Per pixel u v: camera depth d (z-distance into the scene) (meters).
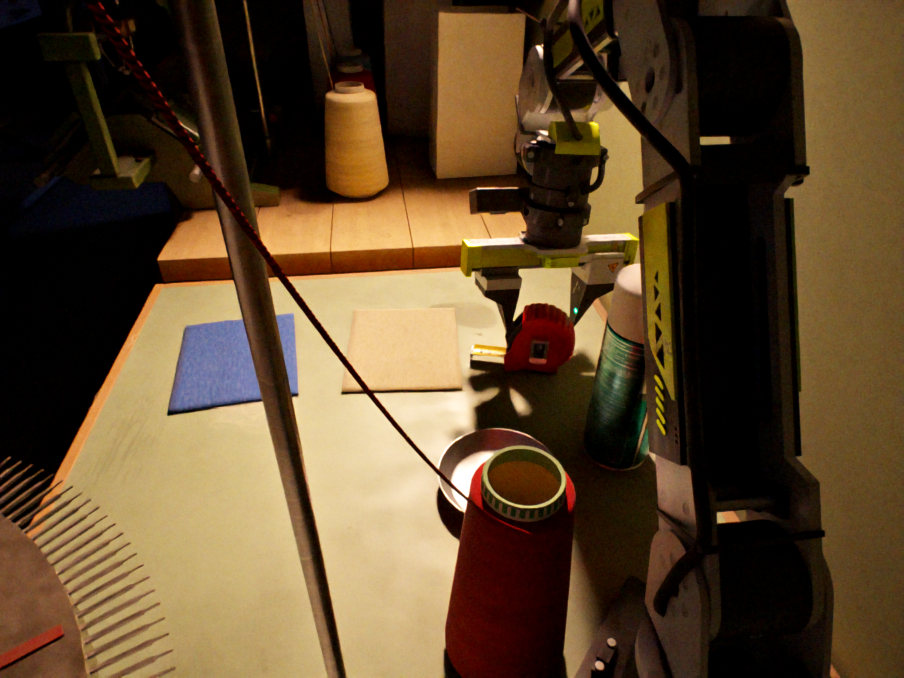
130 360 0.675
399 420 0.601
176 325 0.732
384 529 0.495
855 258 0.374
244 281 0.134
